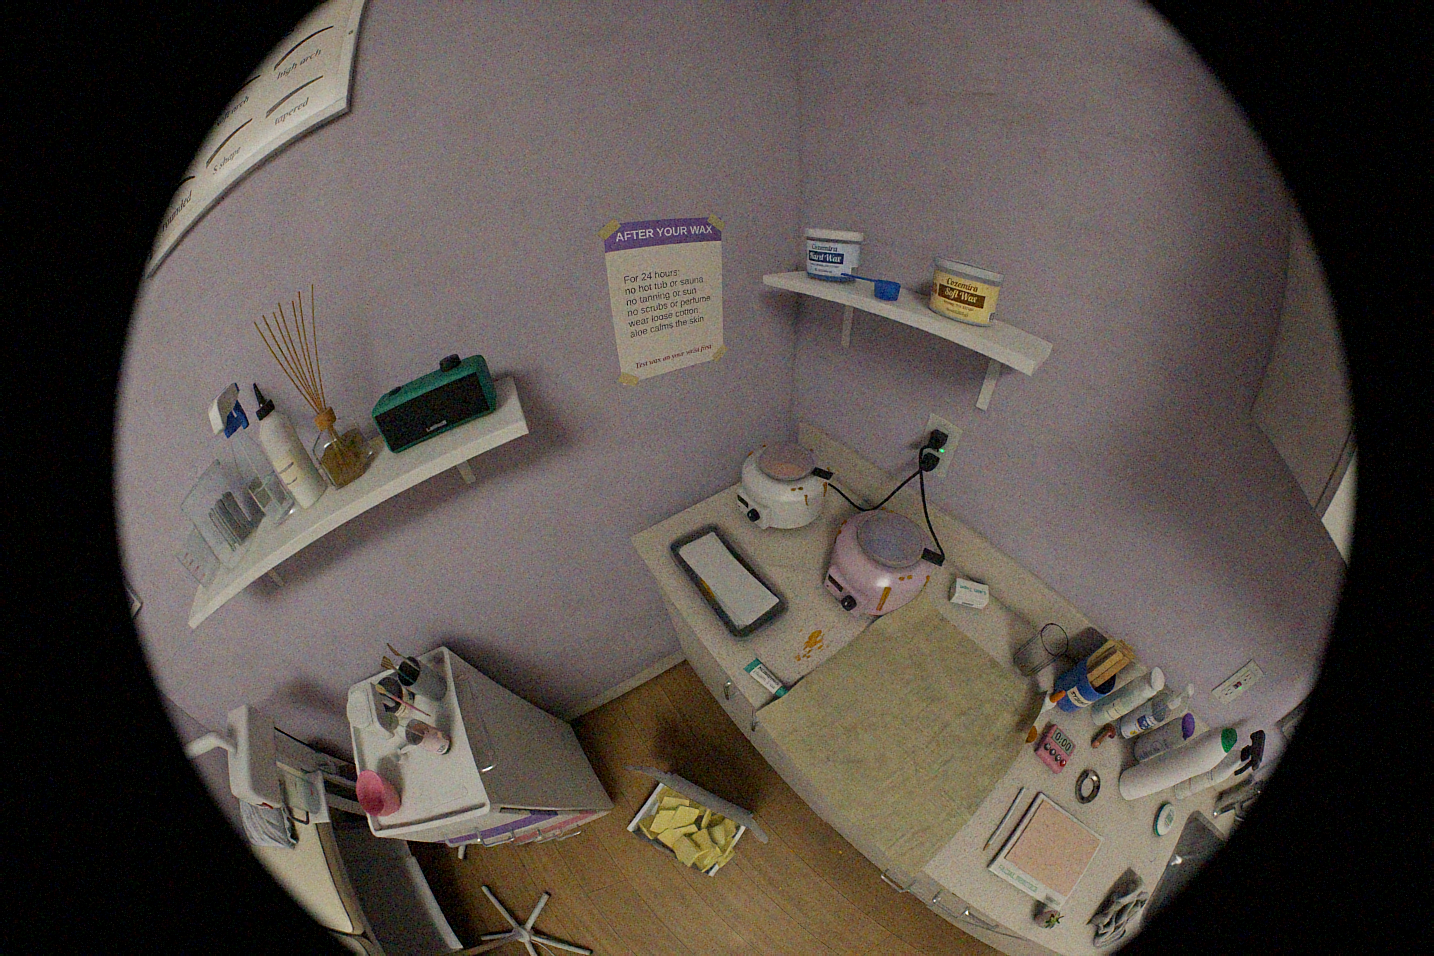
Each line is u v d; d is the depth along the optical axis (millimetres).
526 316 445
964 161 324
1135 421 278
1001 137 257
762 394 834
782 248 647
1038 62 127
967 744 362
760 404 848
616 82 301
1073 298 302
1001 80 191
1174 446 227
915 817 290
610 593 865
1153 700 235
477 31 128
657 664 1223
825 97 416
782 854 693
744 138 464
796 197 594
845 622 571
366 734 335
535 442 556
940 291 376
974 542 580
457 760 377
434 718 431
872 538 640
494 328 423
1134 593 310
